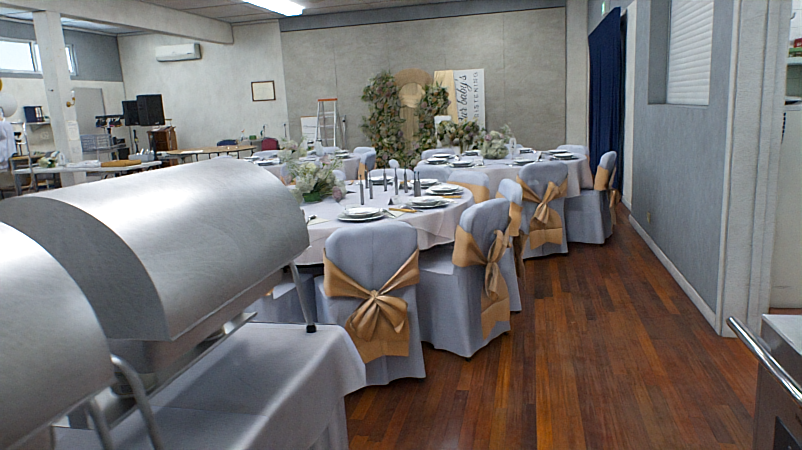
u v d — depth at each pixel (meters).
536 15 11.301
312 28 12.316
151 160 7.699
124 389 1.077
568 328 3.293
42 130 11.365
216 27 12.141
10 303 0.657
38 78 11.284
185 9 10.802
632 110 6.323
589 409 2.435
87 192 0.938
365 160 6.378
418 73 11.308
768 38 2.724
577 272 4.320
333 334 1.481
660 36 4.870
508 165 4.996
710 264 3.268
